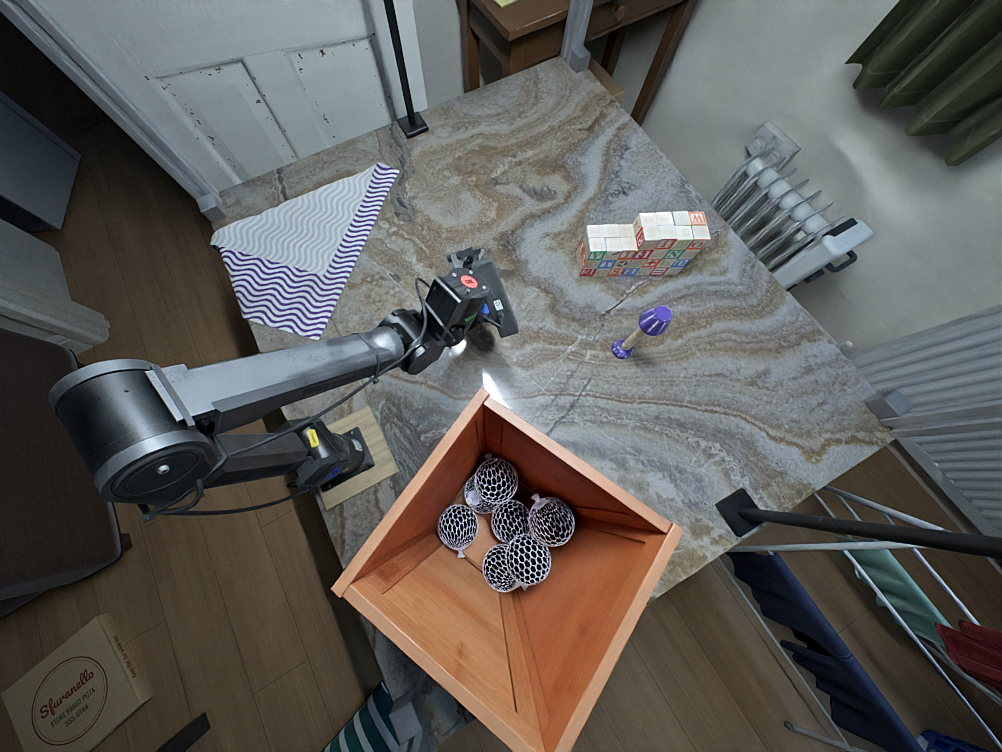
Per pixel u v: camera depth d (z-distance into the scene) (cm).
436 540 56.4
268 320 73.4
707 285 75.2
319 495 63.5
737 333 72.0
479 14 103.0
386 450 64.8
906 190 99.0
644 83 139.8
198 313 153.6
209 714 112.6
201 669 116.1
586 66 93.4
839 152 107.5
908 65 80.2
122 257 162.1
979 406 53.2
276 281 76.1
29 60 200.3
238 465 35.3
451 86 134.0
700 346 71.3
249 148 105.6
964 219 92.3
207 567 124.8
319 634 118.7
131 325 152.1
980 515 112.3
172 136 96.9
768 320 72.8
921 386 109.9
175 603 121.6
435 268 76.9
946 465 114.0
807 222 95.7
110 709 109.6
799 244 96.8
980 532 121.9
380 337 41.1
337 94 98.2
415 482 34.9
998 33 69.4
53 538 102.4
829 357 70.4
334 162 85.6
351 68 93.3
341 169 85.0
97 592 122.8
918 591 92.7
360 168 85.0
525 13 91.9
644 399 68.2
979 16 66.0
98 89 57.7
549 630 41.0
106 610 121.2
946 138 88.5
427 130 88.1
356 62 92.3
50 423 117.7
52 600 122.1
